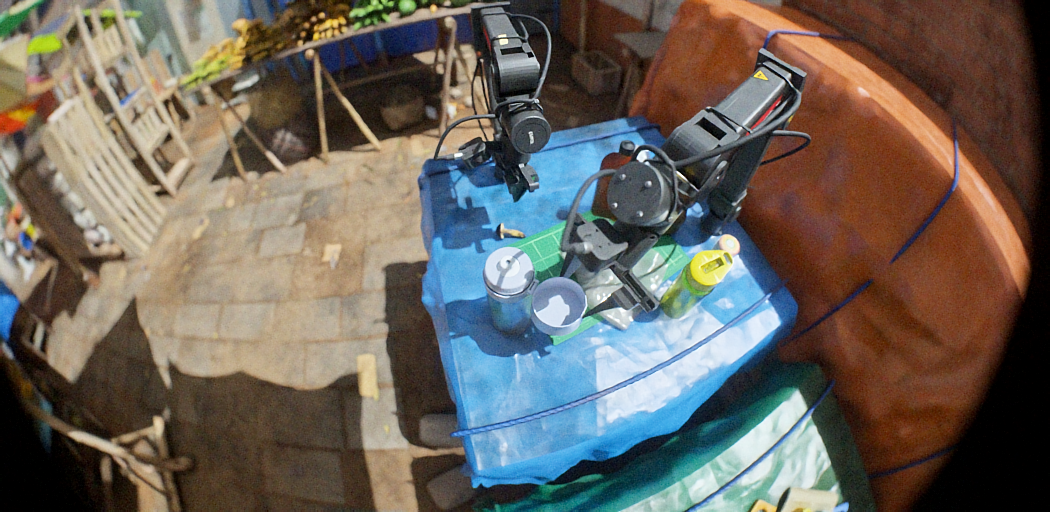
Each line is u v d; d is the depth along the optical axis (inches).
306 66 129.26
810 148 17.89
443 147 86.65
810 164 17.74
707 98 29.72
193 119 120.95
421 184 34.12
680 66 33.10
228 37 118.46
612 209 11.58
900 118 9.76
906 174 8.92
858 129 13.15
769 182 22.58
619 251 11.21
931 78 12.46
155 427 17.10
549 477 13.93
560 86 109.65
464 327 20.27
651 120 40.98
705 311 18.81
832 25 29.51
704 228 24.31
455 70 115.02
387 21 65.96
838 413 8.48
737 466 9.67
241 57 59.10
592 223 12.32
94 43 34.83
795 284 19.33
